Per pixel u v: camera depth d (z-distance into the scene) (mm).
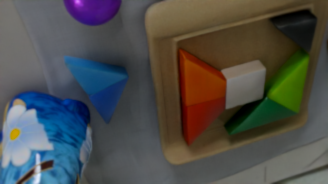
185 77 359
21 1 311
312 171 586
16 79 350
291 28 360
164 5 337
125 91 391
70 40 342
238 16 352
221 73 384
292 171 555
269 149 510
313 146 535
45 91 365
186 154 445
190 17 340
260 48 386
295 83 411
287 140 510
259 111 422
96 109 372
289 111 438
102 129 411
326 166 589
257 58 393
